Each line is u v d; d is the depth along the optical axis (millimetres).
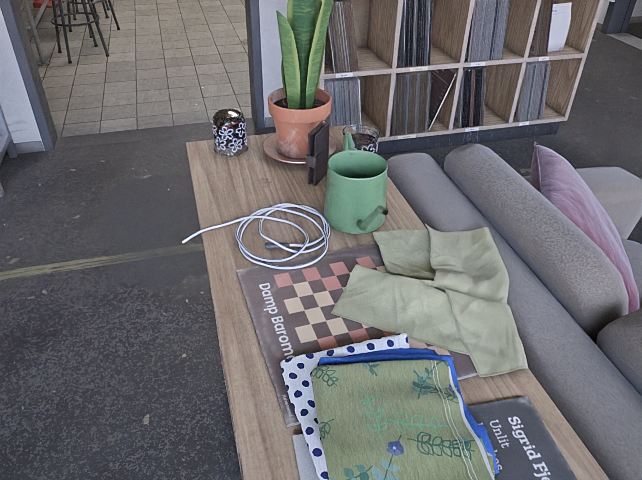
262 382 743
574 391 767
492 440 671
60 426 1577
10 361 1765
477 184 1138
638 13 5011
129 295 2022
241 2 5439
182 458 1503
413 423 649
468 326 813
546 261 949
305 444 663
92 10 3920
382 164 1021
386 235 1009
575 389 769
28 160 2824
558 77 3052
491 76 3062
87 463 1486
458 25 2641
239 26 4778
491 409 707
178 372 1741
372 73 2590
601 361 811
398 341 775
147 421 1595
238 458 1429
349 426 648
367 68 2602
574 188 1309
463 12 2579
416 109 2775
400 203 1102
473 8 2539
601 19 4794
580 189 1330
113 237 2301
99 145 2966
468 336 804
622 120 3322
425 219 1119
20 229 2342
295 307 853
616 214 1621
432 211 1121
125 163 2811
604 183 1587
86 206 2490
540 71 2843
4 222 2381
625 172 1653
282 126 1181
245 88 3639
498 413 702
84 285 2063
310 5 1044
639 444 699
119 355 1793
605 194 1572
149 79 3748
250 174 1186
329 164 1013
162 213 2449
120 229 2348
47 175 2705
